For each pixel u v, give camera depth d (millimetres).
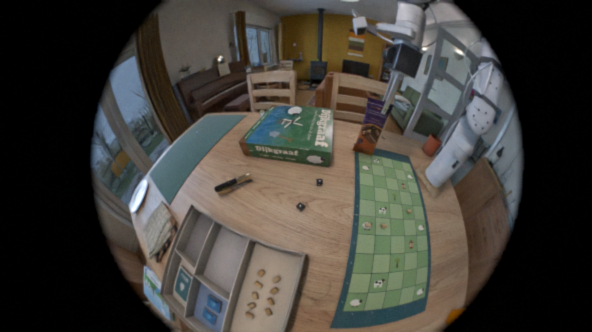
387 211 265
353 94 1427
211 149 432
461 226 169
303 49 3125
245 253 163
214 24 820
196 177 330
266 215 268
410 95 2086
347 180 338
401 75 180
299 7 1658
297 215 271
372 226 243
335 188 321
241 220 253
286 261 181
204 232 196
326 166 367
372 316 91
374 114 294
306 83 4084
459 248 122
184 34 500
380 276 158
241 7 966
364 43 2479
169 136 993
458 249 122
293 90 731
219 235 200
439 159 259
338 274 177
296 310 122
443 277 90
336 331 78
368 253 200
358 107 1536
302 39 2843
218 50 1259
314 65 3090
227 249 182
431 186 286
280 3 1339
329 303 132
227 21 989
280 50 2835
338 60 3183
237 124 561
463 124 163
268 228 247
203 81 1114
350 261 193
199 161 380
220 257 167
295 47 3105
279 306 115
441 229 194
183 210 241
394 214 257
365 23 121
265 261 178
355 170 360
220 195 294
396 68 162
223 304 93
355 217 262
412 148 448
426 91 1018
